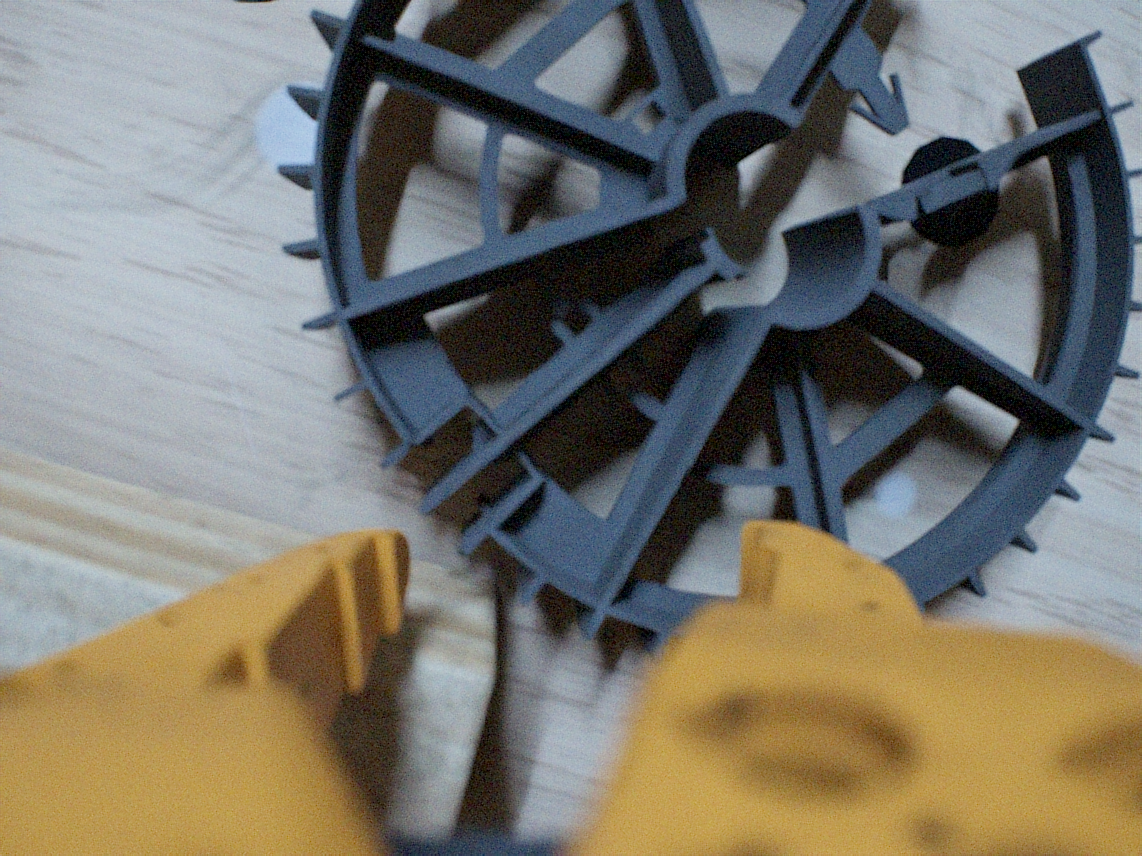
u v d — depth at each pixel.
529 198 0.131
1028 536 0.119
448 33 0.127
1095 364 0.120
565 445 0.137
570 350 0.118
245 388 0.132
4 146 0.124
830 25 0.110
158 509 0.123
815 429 0.118
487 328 0.133
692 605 0.125
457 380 0.118
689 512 0.139
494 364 0.134
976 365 0.117
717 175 0.132
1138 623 0.149
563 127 0.113
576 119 0.110
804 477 0.123
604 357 0.107
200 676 0.053
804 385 0.117
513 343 0.134
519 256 0.105
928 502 0.142
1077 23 0.133
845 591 0.067
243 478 0.134
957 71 0.133
